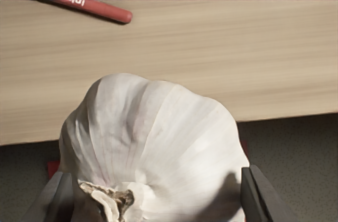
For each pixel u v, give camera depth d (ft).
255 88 1.154
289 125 4.135
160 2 1.138
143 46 1.144
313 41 1.149
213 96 1.154
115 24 1.140
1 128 1.152
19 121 1.152
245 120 1.162
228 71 1.151
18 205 4.147
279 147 4.146
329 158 4.157
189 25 1.143
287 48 1.149
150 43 1.144
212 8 1.141
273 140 4.141
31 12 1.136
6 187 4.136
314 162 4.158
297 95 1.157
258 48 1.148
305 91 1.156
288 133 4.139
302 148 4.149
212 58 1.148
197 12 1.141
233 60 1.149
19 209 4.149
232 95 1.154
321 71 1.154
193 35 1.144
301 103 1.158
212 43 1.146
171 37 1.144
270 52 1.149
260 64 1.151
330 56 1.152
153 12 1.140
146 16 1.140
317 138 4.145
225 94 1.154
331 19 1.146
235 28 1.144
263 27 1.145
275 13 1.144
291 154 4.151
